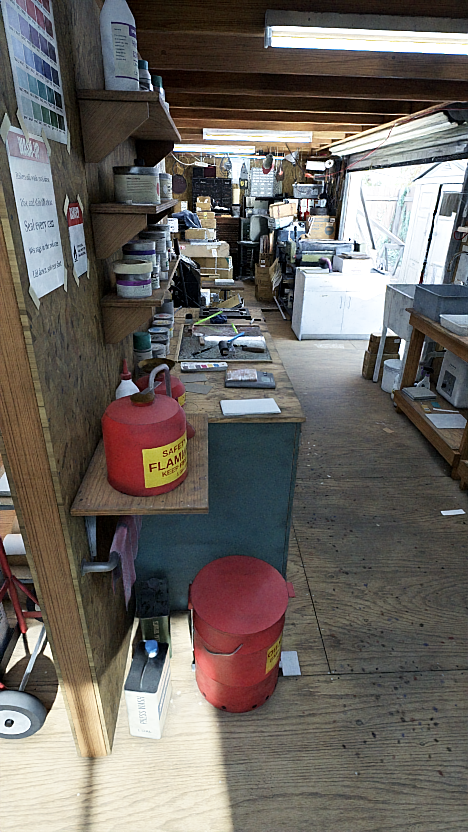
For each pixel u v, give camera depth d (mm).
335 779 1314
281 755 1367
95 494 1003
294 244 5284
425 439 3149
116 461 974
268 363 1874
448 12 1751
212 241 6244
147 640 1444
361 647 1697
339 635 1742
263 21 1735
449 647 1705
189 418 1345
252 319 2469
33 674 1578
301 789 1290
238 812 1240
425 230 6866
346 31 1739
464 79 2363
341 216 6665
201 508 972
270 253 6793
